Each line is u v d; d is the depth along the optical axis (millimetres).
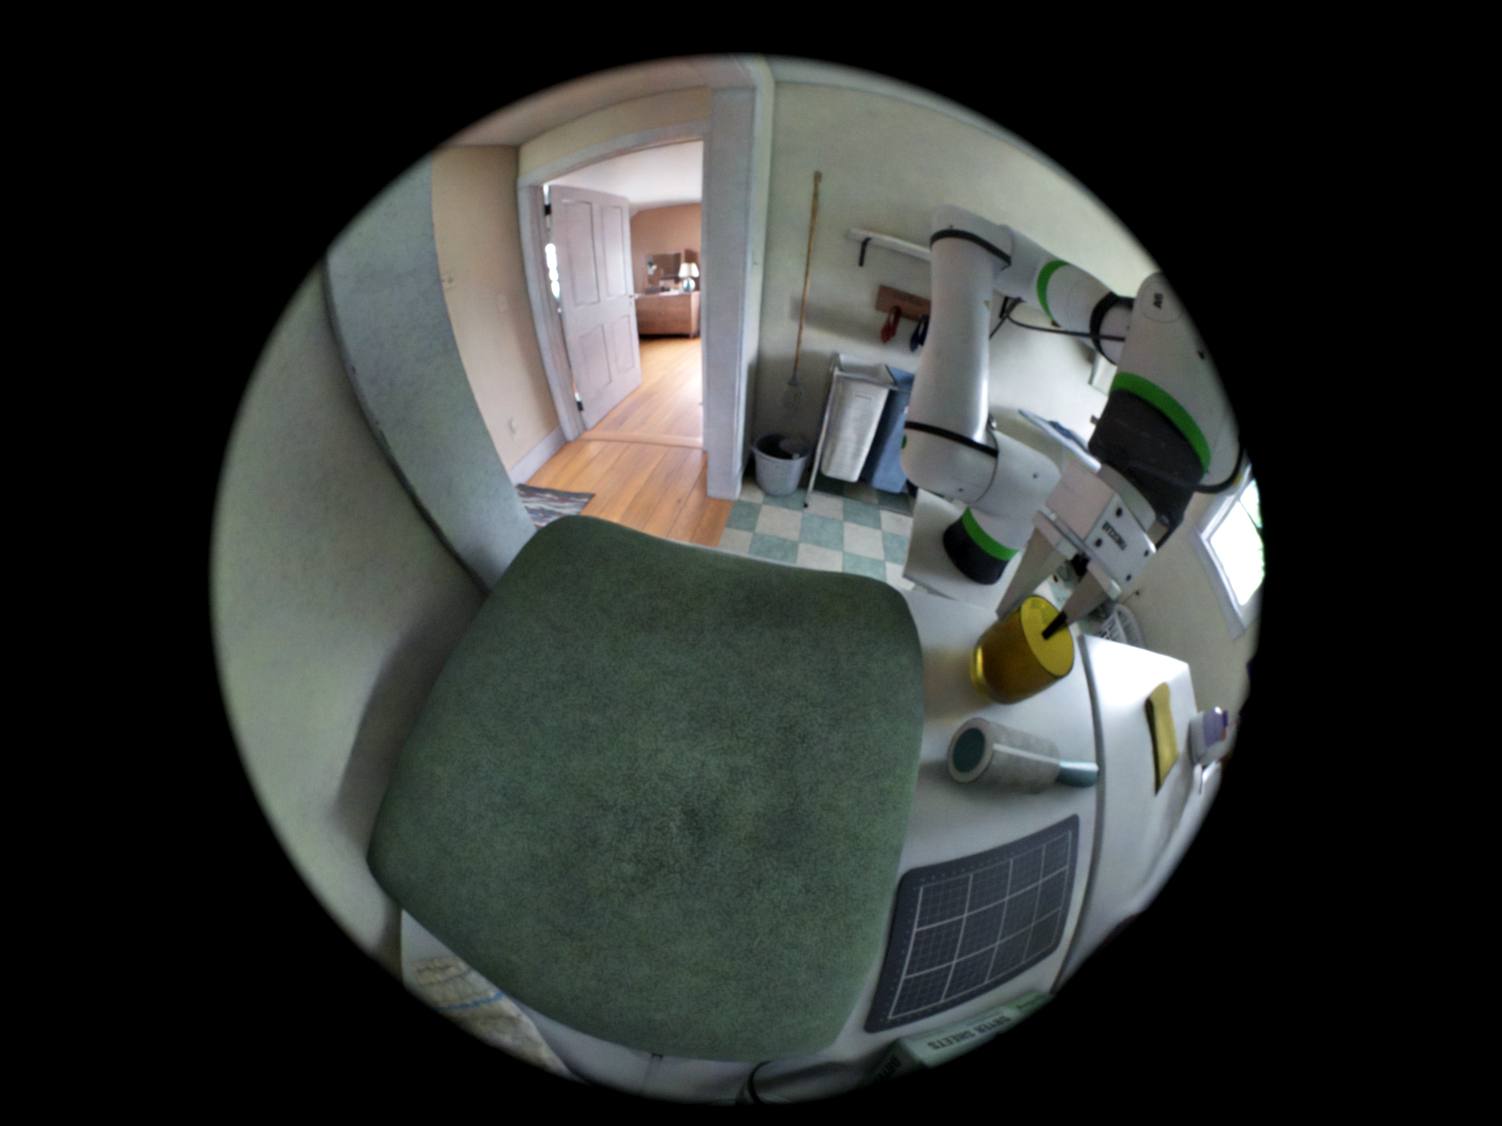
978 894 118
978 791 177
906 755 134
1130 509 95
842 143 386
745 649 165
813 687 153
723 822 113
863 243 832
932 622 273
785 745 135
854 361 1309
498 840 90
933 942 99
